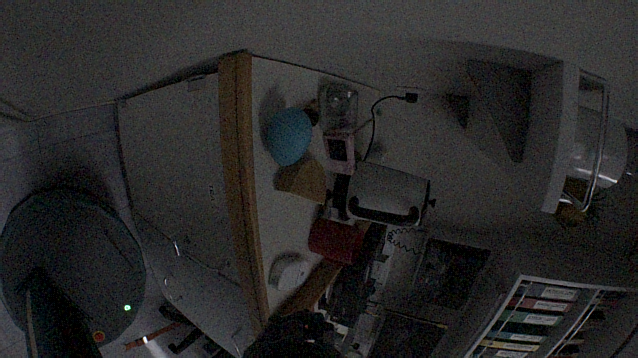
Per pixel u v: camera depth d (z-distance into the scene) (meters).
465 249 0.703
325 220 0.493
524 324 0.533
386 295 1.052
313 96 0.392
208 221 0.400
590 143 0.101
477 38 0.123
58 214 0.340
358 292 0.653
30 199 0.286
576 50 0.065
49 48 0.070
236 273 0.407
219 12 0.115
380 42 0.189
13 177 0.291
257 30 0.162
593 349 0.298
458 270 0.733
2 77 0.054
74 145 0.492
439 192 0.801
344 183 0.548
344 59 0.288
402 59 0.250
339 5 0.113
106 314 0.455
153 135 0.435
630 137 0.139
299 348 0.117
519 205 0.644
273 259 0.374
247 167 0.264
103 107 0.562
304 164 0.352
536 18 0.061
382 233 0.799
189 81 0.318
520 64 0.144
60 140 0.441
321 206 0.485
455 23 0.109
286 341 0.118
